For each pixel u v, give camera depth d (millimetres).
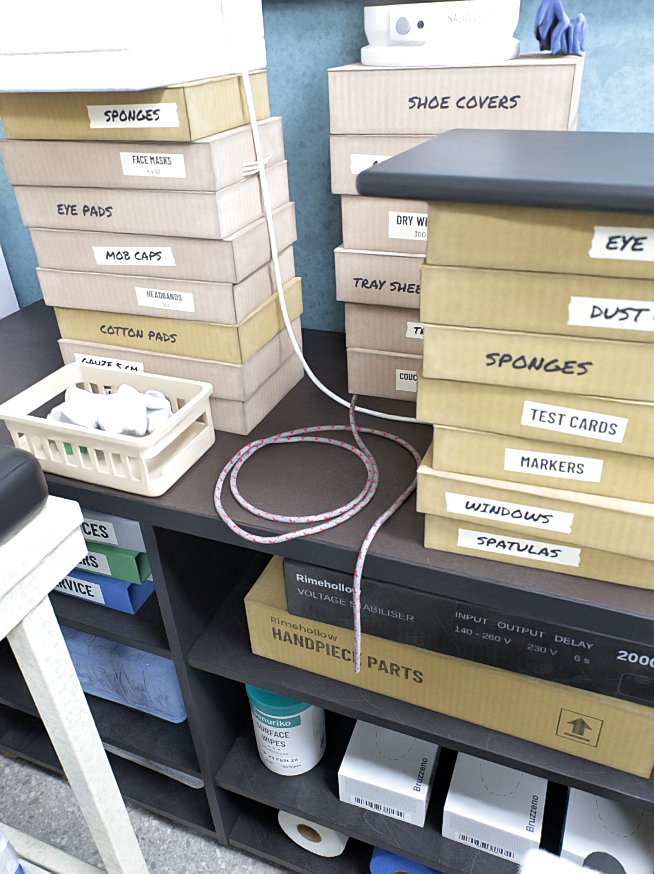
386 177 435
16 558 573
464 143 512
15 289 1253
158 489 679
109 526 864
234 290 693
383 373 823
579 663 642
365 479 696
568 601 544
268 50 869
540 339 463
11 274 1237
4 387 917
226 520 644
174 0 575
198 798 1134
